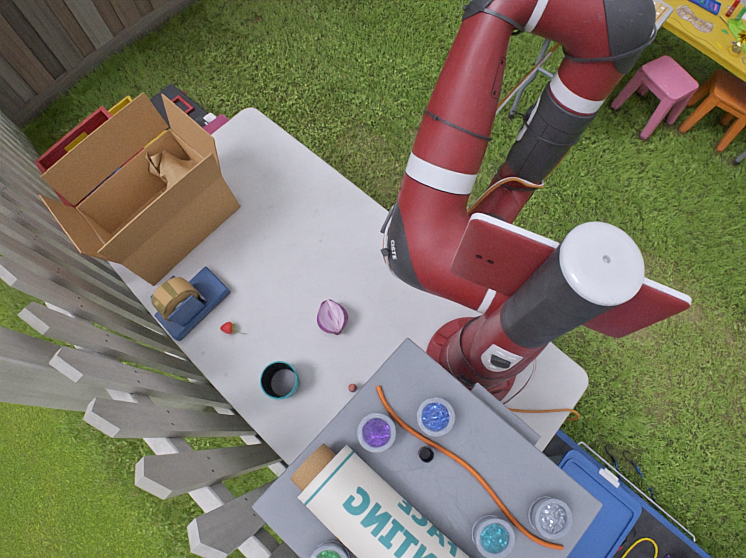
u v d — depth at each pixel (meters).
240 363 0.927
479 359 0.687
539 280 0.422
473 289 0.615
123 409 0.630
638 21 0.459
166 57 2.263
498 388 0.839
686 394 1.573
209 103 2.116
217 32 2.331
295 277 1.002
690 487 1.444
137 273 0.915
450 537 0.459
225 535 0.558
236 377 0.916
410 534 0.415
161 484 0.536
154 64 2.245
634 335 1.673
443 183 0.583
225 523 0.590
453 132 0.552
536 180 0.764
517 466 0.487
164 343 1.209
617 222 1.848
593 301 0.352
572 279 0.355
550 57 2.251
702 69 2.263
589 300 0.354
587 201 1.891
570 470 1.146
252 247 1.030
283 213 1.065
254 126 1.168
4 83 1.816
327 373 0.920
